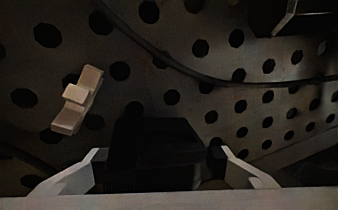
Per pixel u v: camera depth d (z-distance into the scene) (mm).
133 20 120
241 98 175
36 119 128
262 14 119
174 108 157
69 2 107
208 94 162
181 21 130
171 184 100
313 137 238
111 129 148
